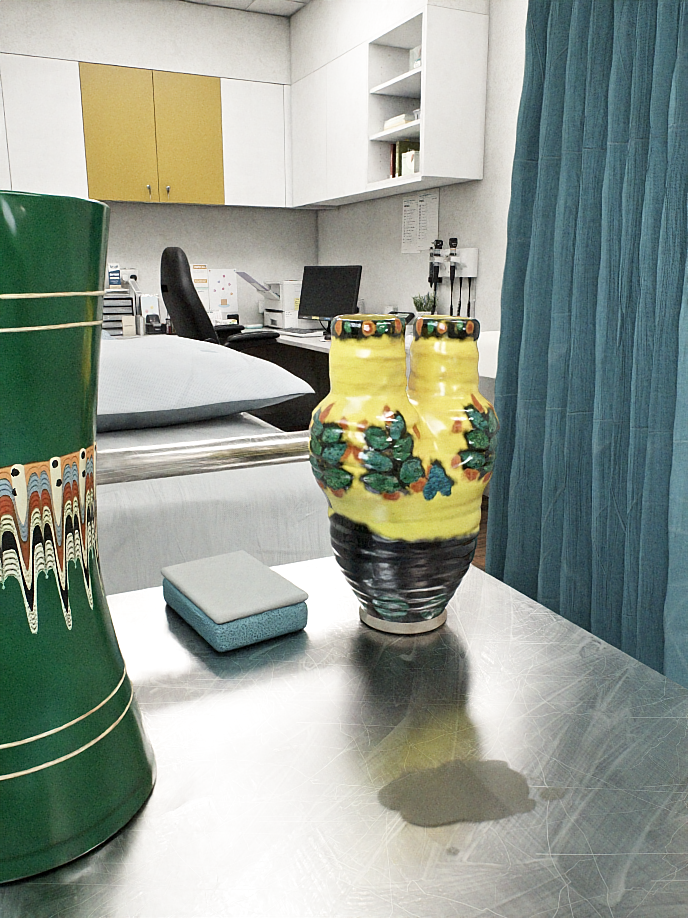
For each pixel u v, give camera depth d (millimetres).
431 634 482
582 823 316
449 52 3368
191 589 487
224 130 4559
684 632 1118
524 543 1502
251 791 336
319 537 938
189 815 321
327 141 4287
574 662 447
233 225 5054
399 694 413
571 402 1298
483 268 3643
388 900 278
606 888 283
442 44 3346
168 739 374
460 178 3540
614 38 1133
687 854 299
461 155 3501
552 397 1348
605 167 1173
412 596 467
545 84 1276
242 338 3963
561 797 332
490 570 1563
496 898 278
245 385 1038
